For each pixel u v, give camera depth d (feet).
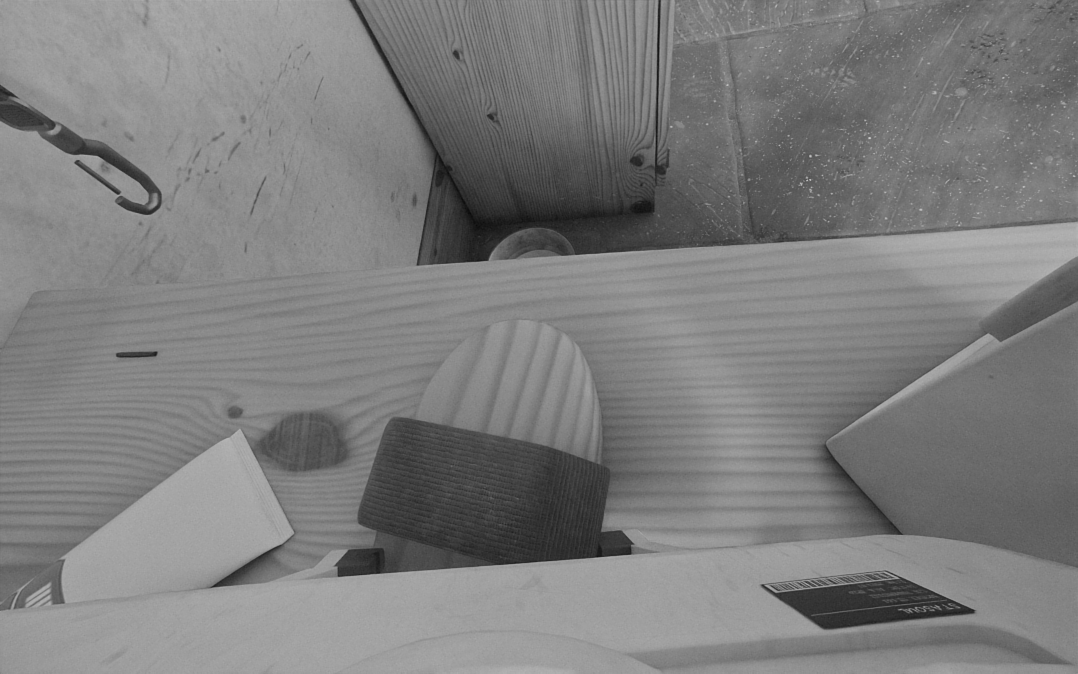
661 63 2.153
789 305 0.616
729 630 0.220
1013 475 0.320
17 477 0.768
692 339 0.625
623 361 0.633
